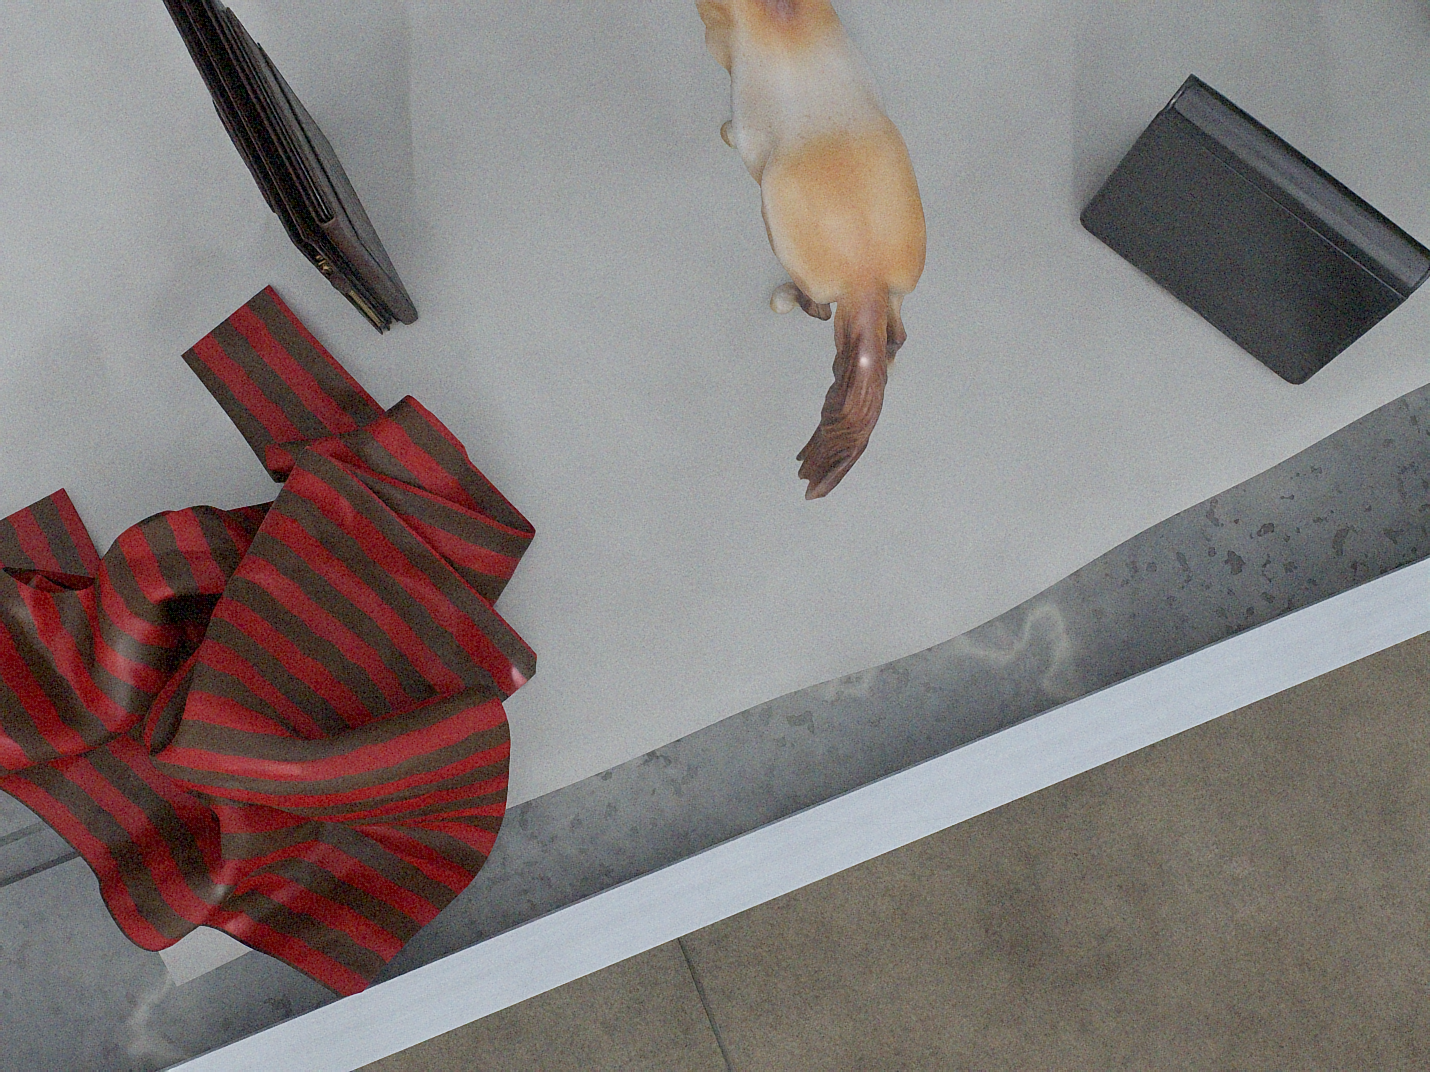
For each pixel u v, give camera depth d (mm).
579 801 535
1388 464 550
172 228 558
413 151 562
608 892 506
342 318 554
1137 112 564
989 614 542
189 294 555
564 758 536
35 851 539
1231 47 568
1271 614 543
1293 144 563
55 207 559
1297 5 570
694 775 536
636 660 540
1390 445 550
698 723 537
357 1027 501
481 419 550
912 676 540
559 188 560
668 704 538
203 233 558
